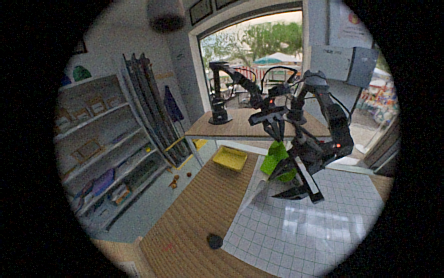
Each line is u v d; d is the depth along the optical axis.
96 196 0.393
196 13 0.682
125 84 0.820
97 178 0.528
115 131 0.815
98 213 0.366
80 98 0.366
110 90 0.663
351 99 0.487
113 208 0.540
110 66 0.569
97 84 0.439
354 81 0.368
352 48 0.254
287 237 0.120
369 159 0.560
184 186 1.074
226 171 0.334
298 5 0.372
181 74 1.438
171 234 0.149
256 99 0.274
